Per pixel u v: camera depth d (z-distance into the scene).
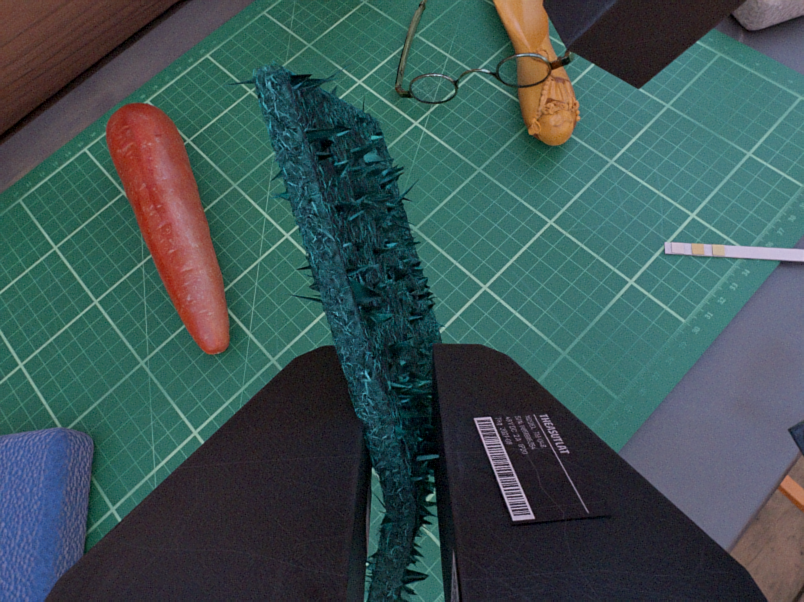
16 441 0.251
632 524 0.072
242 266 0.305
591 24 0.086
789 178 0.285
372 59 0.355
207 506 0.075
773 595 0.954
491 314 0.276
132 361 0.291
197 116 0.354
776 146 0.293
